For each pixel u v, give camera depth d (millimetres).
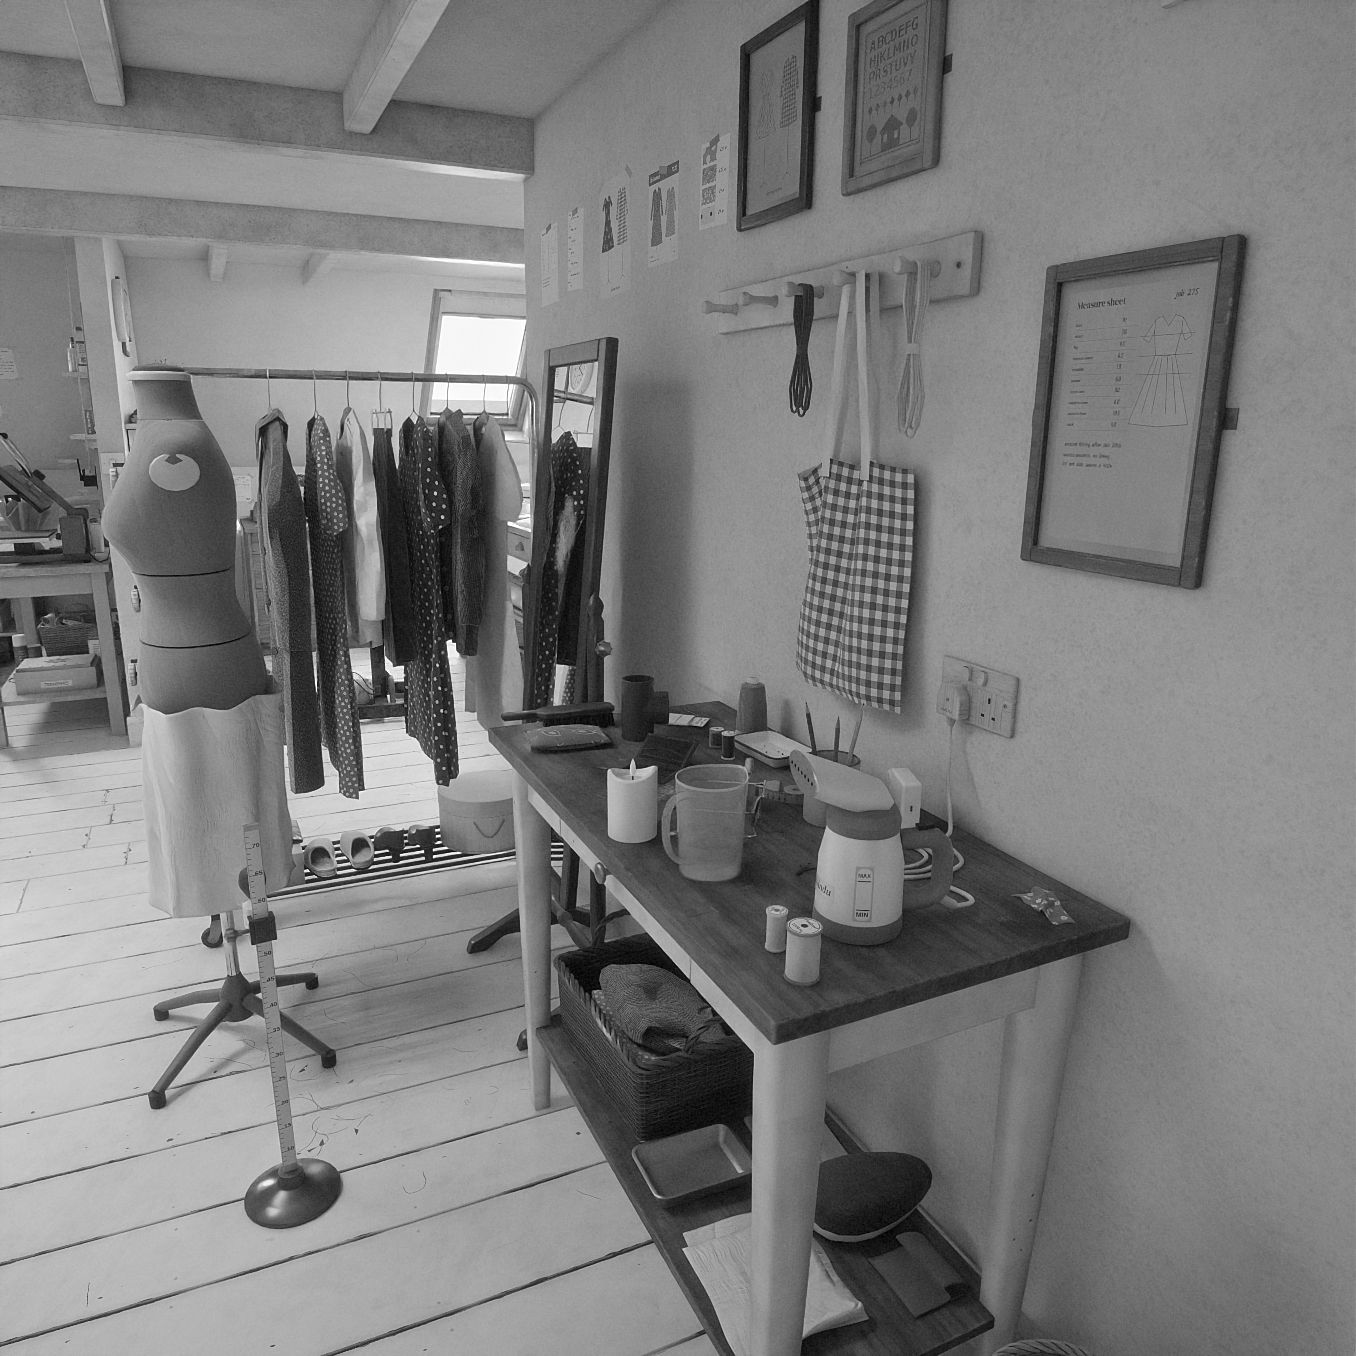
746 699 1822
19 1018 2307
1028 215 1217
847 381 1538
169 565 1826
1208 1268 1121
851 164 1509
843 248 1565
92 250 3810
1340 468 909
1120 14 1066
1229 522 1017
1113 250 1110
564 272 2706
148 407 1835
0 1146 1886
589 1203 1789
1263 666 999
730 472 1972
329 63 2370
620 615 2577
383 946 2672
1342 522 912
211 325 5597
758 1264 1128
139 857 3184
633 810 1354
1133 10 1051
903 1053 1631
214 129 2483
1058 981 1187
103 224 3729
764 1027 973
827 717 1742
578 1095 1782
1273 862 1009
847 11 1492
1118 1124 1227
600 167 2412
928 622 1471
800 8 1572
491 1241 1699
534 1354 1486
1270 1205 1043
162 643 1858
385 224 4166
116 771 3967
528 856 1877
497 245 4385
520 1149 1922
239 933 1634
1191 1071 1122
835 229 1579
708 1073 1677
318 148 2600
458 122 2731
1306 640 955
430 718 2850
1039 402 1212
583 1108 1748
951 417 1381
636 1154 1597
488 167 2797
